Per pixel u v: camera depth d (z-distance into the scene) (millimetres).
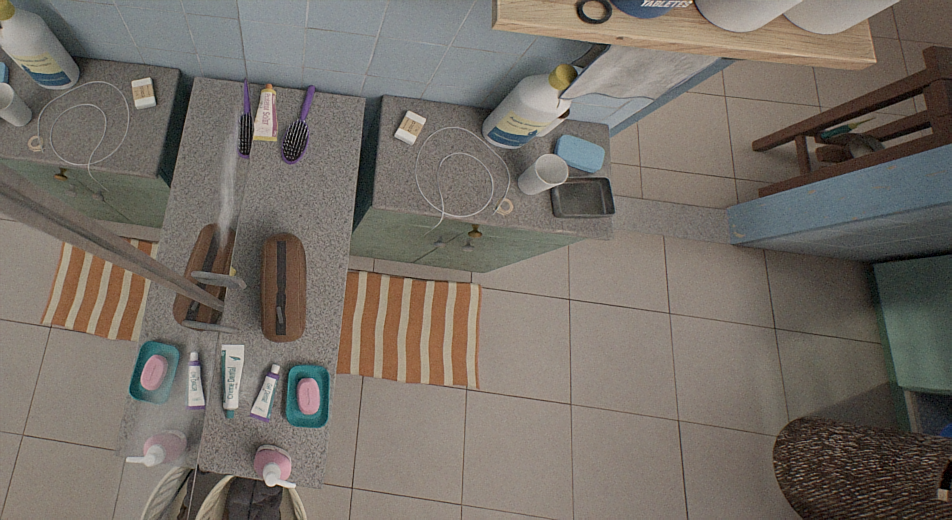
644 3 617
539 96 951
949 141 1414
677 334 1851
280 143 1162
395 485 1708
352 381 1806
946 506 1278
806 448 1649
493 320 1866
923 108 2111
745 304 1882
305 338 1039
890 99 1615
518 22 650
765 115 2105
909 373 1706
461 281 1907
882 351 1835
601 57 819
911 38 2207
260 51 1101
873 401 1787
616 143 2069
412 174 1141
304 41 1042
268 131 1167
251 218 1111
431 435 1753
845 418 1771
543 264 1925
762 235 1822
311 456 975
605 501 1694
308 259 1085
